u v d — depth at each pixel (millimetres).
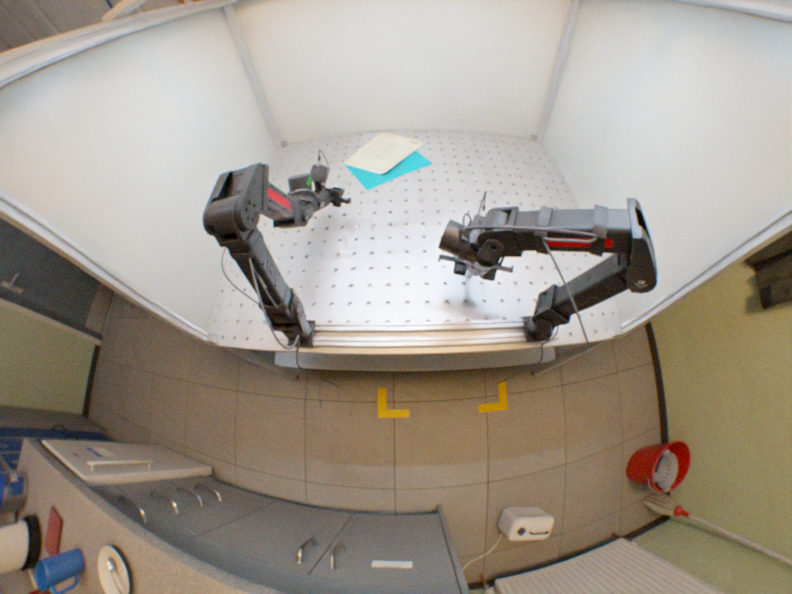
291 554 456
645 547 539
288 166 1002
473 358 1094
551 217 336
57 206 180
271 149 1038
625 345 1246
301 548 461
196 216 624
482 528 921
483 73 759
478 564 816
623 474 903
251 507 738
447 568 425
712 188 236
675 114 267
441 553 516
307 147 1057
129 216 364
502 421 1167
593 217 288
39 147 126
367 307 701
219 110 605
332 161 983
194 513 510
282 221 553
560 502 918
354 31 606
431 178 898
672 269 395
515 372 1267
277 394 1286
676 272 382
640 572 377
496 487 1019
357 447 1161
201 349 1410
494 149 976
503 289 699
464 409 1213
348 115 984
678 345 936
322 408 1250
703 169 246
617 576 416
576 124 696
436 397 1248
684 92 222
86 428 908
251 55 620
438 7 510
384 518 840
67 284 1097
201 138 564
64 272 1060
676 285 384
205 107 532
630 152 468
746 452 370
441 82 826
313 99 886
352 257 770
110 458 535
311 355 1139
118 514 272
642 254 236
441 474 1079
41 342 810
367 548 561
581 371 1224
